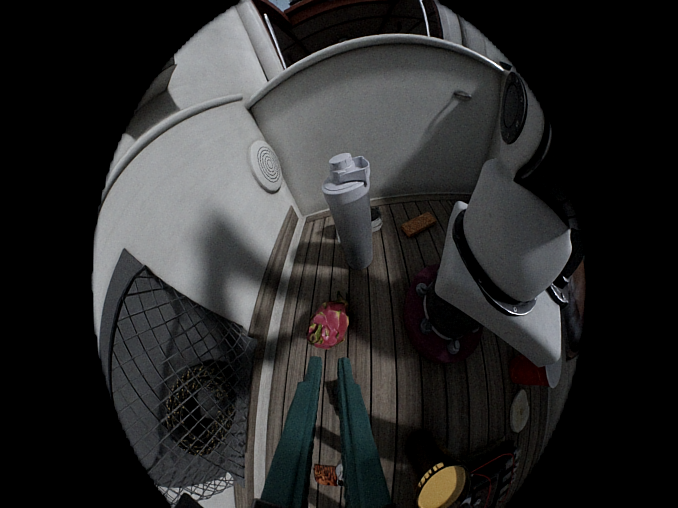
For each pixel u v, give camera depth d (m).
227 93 0.131
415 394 0.184
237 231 0.242
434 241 0.304
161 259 0.090
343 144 0.327
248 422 0.196
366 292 0.304
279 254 0.391
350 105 0.238
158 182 0.066
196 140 0.110
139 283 0.055
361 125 0.278
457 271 0.085
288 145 0.325
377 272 0.318
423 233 0.325
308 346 0.287
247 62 0.134
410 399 0.183
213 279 0.185
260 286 0.309
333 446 0.178
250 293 0.277
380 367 0.226
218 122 0.142
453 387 0.162
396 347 0.233
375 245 0.356
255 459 0.175
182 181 0.108
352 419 0.050
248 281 0.273
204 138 0.125
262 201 0.319
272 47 0.151
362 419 0.050
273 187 0.345
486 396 0.123
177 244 0.116
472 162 0.260
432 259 0.285
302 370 0.265
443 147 0.267
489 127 0.146
